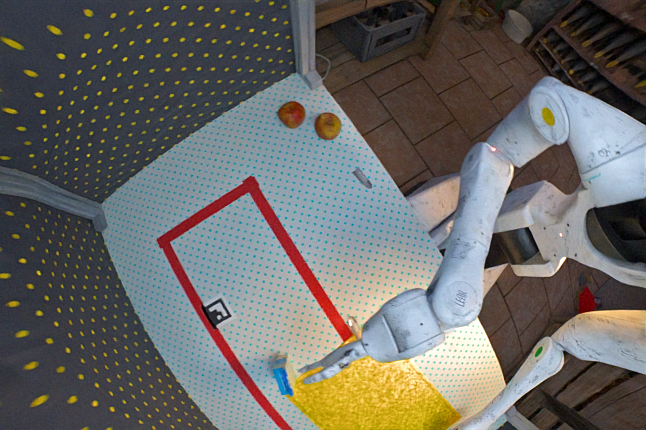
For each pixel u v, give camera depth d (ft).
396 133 5.224
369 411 2.257
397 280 2.466
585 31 4.140
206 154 2.657
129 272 2.481
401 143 5.191
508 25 5.352
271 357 2.366
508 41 5.762
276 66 2.526
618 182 0.786
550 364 1.391
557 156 5.181
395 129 5.237
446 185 3.790
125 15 1.039
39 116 1.084
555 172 5.135
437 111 5.299
